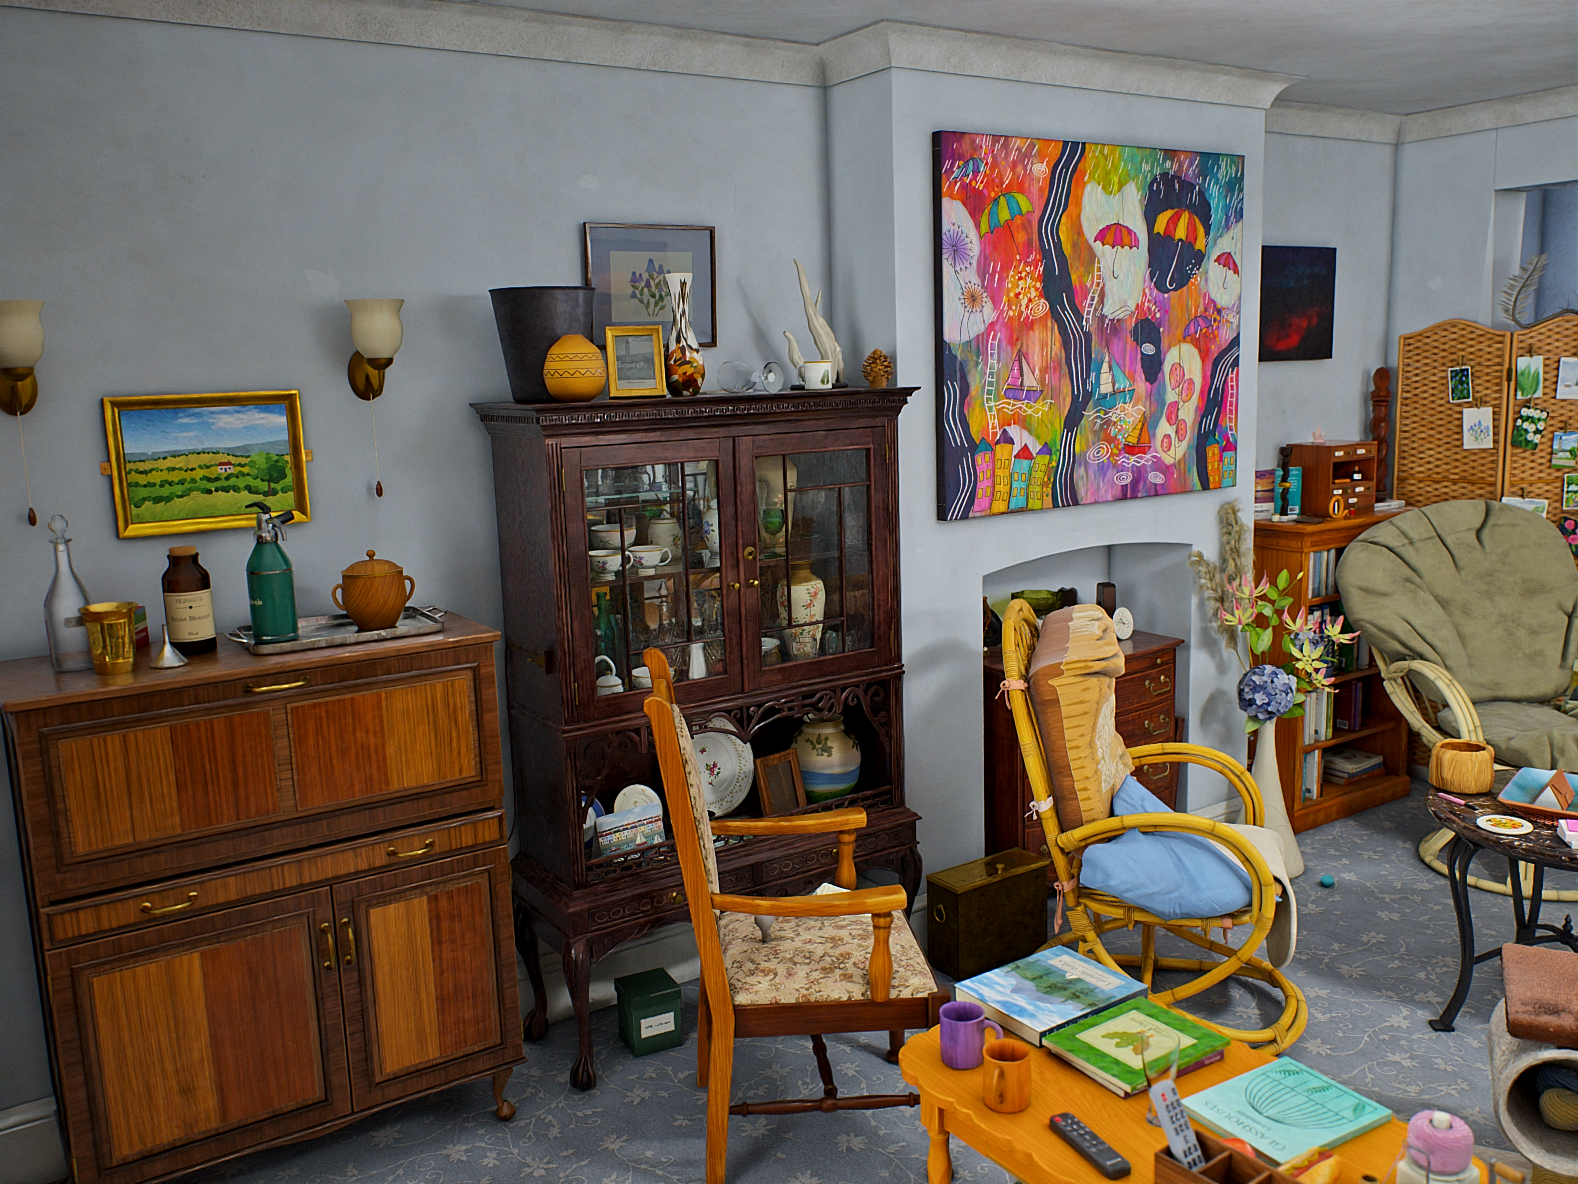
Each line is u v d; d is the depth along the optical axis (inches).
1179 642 171.05
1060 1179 81.51
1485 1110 121.86
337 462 124.34
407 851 114.50
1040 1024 97.22
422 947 116.18
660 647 129.21
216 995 107.10
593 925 127.87
